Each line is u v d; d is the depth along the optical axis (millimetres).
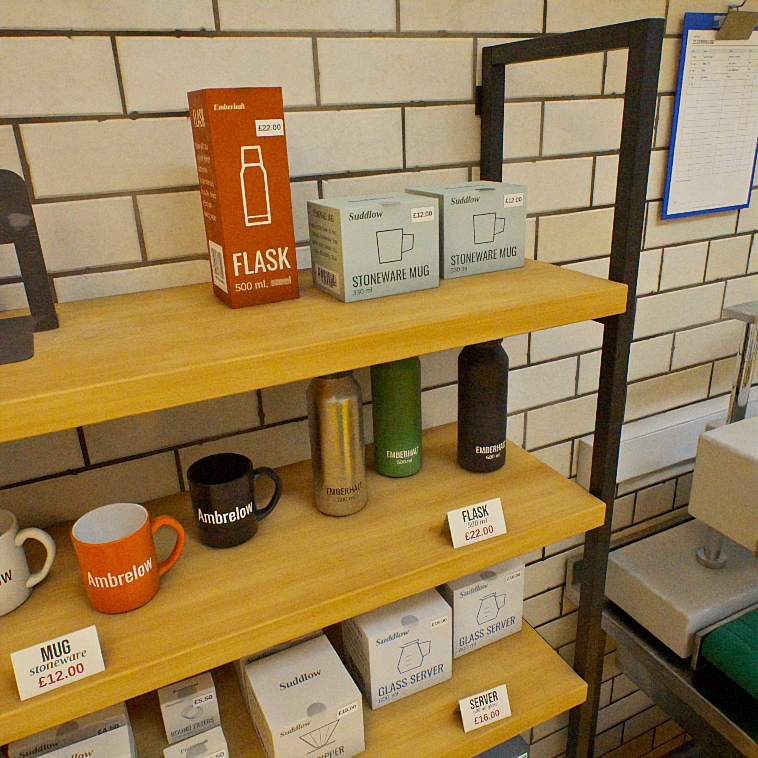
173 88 799
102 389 555
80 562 710
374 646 939
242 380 607
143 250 843
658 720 1789
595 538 929
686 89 1125
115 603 720
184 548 836
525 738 1547
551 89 1026
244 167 707
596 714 1496
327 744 880
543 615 1430
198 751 843
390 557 802
